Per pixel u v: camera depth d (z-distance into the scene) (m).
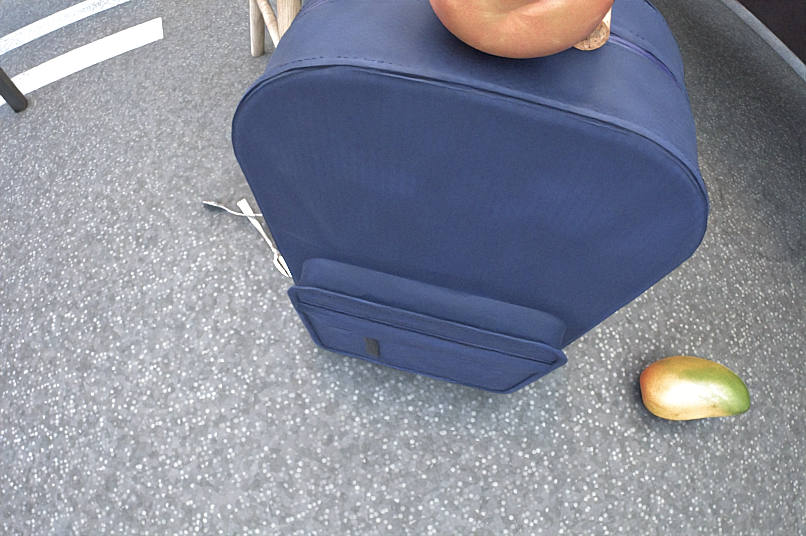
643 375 0.523
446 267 0.313
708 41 0.919
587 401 0.546
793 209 0.700
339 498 0.491
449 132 0.194
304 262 0.383
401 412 0.537
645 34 0.204
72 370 0.539
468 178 0.218
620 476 0.504
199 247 0.626
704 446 0.518
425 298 0.357
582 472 0.507
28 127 0.735
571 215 0.217
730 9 1.013
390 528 0.478
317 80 0.184
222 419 0.525
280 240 0.356
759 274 0.635
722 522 0.473
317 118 0.206
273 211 0.312
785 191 0.719
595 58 0.184
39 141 0.718
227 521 0.473
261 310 0.588
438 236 0.276
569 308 0.330
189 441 0.511
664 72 0.197
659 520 0.479
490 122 0.183
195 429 0.517
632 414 0.538
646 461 0.512
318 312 0.396
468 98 0.174
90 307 0.580
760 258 0.649
